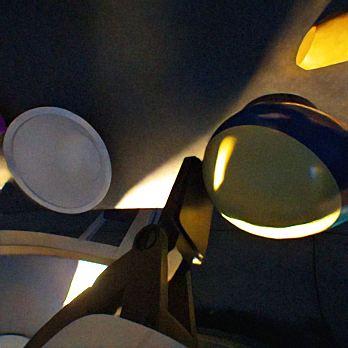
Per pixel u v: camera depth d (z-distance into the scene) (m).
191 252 0.075
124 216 0.934
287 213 0.058
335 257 1.193
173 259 0.067
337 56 0.181
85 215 1.362
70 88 0.240
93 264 0.316
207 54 0.209
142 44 0.215
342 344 1.338
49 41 0.228
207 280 1.386
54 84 0.242
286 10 0.192
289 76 0.205
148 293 0.051
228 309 1.433
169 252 0.065
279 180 0.056
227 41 0.203
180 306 0.065
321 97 0.207
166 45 0.212
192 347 0.057
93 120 0.249
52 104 0.250
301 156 0.055
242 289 1.365
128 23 0.211
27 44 0.233
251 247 1.256
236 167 0.063
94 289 0.065
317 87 0.205
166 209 0.070
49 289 0.341
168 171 0.256
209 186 0.076
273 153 0.057
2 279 0.341
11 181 0.294
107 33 0.216
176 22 0.204
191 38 0.207
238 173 0.062
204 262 1.343
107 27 0.215
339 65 0.199
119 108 0.239
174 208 0.068
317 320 1.329
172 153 0.247
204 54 0.209
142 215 0.460
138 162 0.258
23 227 1.463
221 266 1.333
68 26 0.221
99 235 1.398
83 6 0.213
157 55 0.216
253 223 0.066
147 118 0.238
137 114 0.239
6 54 0.240
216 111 0.225
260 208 0.060
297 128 0.058
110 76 0.230
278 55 0.201
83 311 0.065
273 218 0.060
